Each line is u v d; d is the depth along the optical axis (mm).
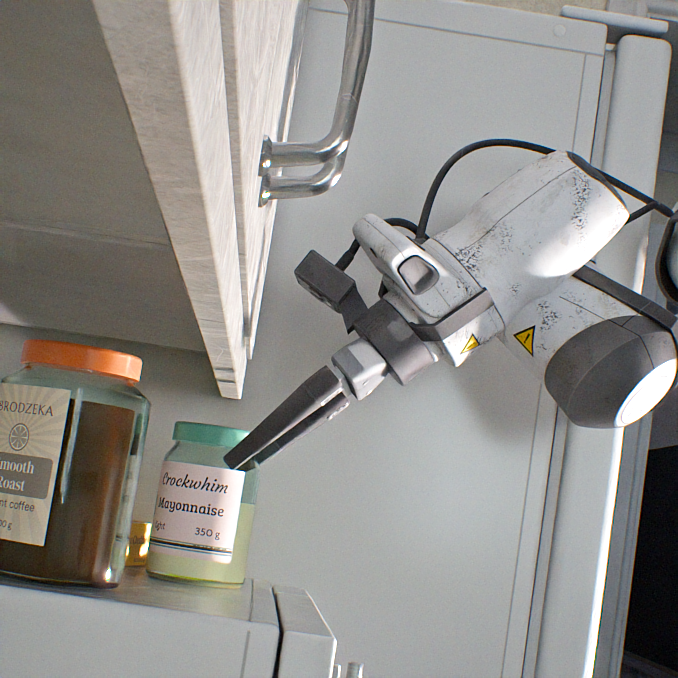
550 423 1297
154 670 767
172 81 319
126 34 291
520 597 1277
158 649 769
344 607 1267
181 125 356
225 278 631
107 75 450
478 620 1273
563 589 1280
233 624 773
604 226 1050
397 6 1335
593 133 1334
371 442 1286
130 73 318
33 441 820
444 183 1318
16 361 1277
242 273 804
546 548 1296
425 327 1025
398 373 1044
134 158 558
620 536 3431
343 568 1271
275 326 1293
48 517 808
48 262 867
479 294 1025
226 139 482
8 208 706
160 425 1277
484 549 1280
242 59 436
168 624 770
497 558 1280
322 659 773
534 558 1283
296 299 1297
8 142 563
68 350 830
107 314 1090
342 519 1276
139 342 1265
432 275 1014
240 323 935
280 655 774
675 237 1255
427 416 1292
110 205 660
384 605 1270
